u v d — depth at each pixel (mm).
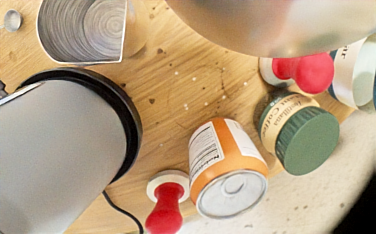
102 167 158
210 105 207
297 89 160
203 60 214
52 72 267
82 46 248
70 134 156
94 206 256
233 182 101
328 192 68
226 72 202
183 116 220
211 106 207
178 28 228
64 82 238
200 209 107
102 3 263
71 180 123
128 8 148
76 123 171
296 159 88
